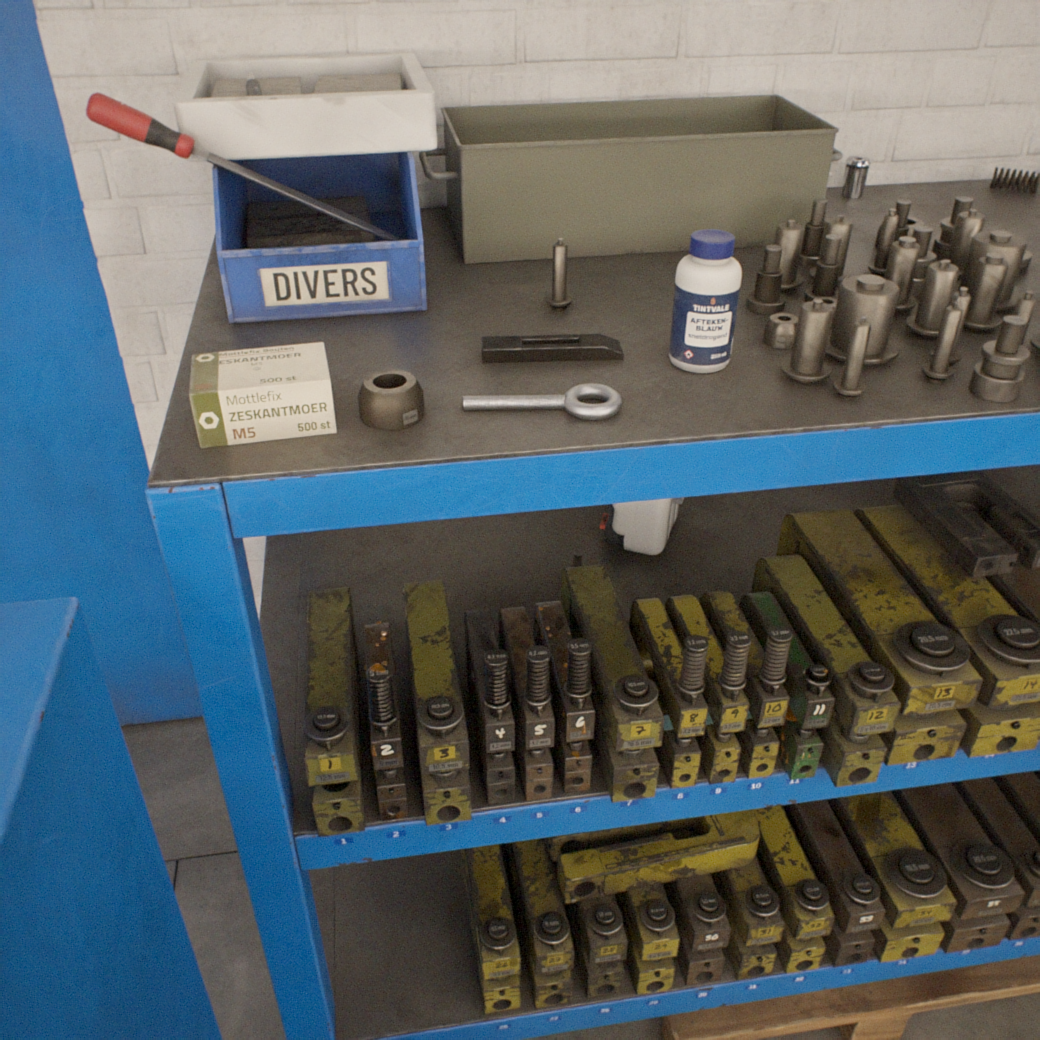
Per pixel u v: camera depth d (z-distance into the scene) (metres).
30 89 1.589
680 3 1.300
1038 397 0.911
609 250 1.217
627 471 0.862
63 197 1.688
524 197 1.163
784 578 1.223
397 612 1.364
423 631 1.142
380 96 1.038
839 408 0.894
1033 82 1.433
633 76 1.338
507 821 1.103
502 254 1.198
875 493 1.610
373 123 1.052
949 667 1.063
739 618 1.160
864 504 1.583
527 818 1.106
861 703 1.046
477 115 1.287
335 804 1.026
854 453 0.891
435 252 1.234
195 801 2.205
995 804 1.475
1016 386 0.895
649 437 0.851
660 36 1.316
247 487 0.810
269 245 1.177
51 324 1.807
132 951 0.748
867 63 1.381
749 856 1.378
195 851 2.096
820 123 1.217
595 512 1.566
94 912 0.669
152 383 1.476
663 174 1.174
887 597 1.192
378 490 0.832
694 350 0.936
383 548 1.487
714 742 1.093
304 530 0.843
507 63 1.305
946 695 1.080
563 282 1.061
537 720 1.027
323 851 1.082
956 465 0.918
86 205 1.323
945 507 1.296
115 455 1.975
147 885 0.806
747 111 1.341
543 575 1.432
